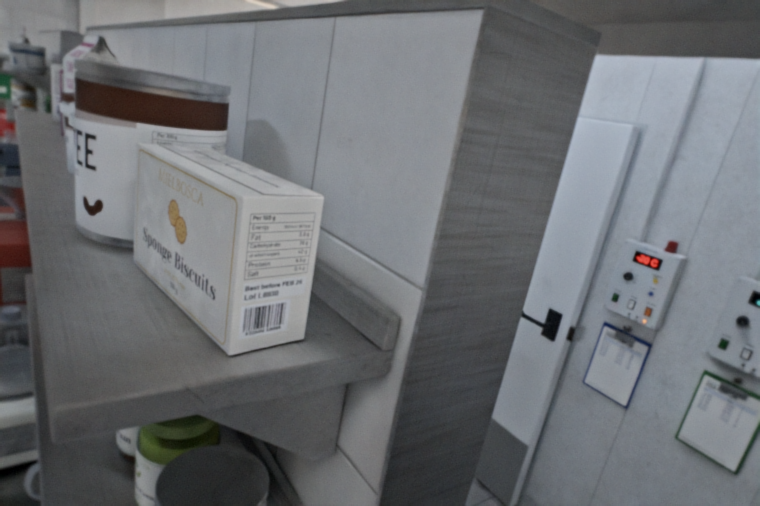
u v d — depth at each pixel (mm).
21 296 1658
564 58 371
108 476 584
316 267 488
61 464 589
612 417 2263
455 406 450
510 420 2640
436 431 447
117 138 488
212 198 350
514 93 354
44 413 665
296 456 574
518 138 373
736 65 1826
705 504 1967
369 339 421
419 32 374
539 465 2597
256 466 481
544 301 2441
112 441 639
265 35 597
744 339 1785
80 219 532
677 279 1996
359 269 453
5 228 1712
